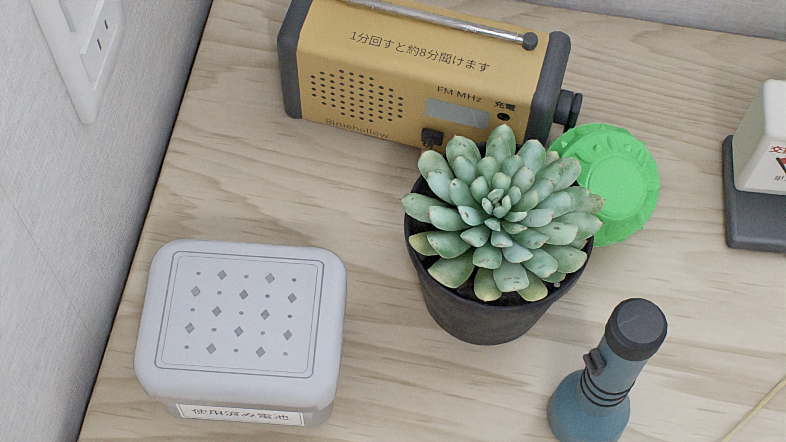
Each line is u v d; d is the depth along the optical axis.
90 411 0.655
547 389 0.666
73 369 0.653
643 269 0.704
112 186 0.671
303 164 0.734
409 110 0.699
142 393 0.660
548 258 0.594
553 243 0.599
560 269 0.597
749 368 0.675
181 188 0.724
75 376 0.659
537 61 0.668
